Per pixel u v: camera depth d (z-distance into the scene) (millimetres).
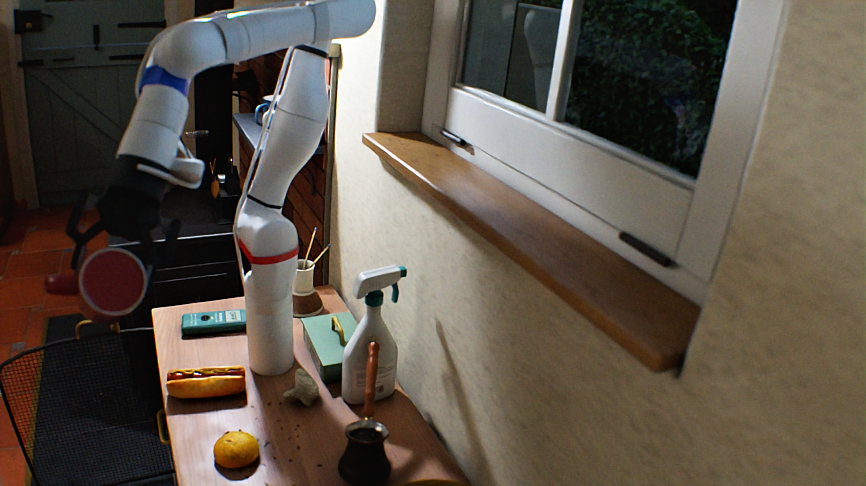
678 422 556
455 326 953
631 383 612
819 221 408
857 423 388
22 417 1823
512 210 843
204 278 1744
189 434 938
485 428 902
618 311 606
